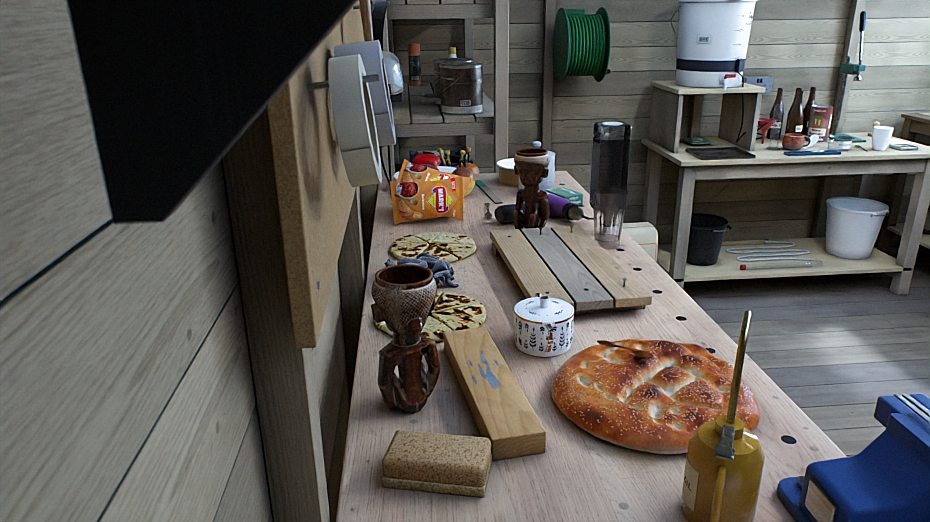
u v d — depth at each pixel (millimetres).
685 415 865
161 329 400
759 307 3376
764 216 3904
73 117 306
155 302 393
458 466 770
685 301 1273
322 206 640
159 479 387
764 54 3574
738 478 684
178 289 432
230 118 215
